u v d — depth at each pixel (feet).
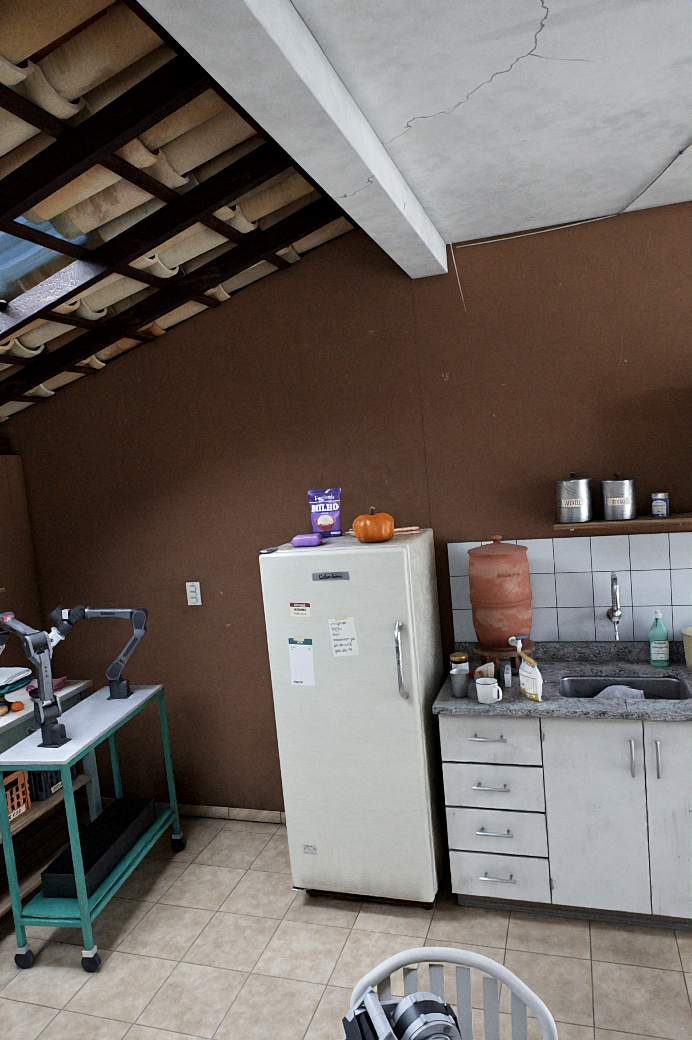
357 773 8.981
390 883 9.025
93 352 10.140
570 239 9.359
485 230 9.369
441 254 9.448
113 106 5.734
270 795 11.784
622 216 9.137
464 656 9.459
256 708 11.666
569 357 9.538
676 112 6.357
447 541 10.352
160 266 9.117
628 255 9.170
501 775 8.622
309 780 9.204
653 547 9.478
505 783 8.619
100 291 9.426
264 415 10.998
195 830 11.813
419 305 10.067
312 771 9.175
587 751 8.270
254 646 11.539
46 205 6.974
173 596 11.897
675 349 9.134
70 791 8.416
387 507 10.569
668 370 9.188
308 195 8.988
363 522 8.978
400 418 10.346
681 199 8.807
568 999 7.554
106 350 11.515
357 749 8.941
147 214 7.861
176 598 11.884
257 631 11.489
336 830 9.171
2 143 5.839
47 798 10.404
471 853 8.863
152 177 7.062
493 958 8.259
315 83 4.734
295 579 8.921
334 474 10.762
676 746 7.959
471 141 6.585
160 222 7.613
